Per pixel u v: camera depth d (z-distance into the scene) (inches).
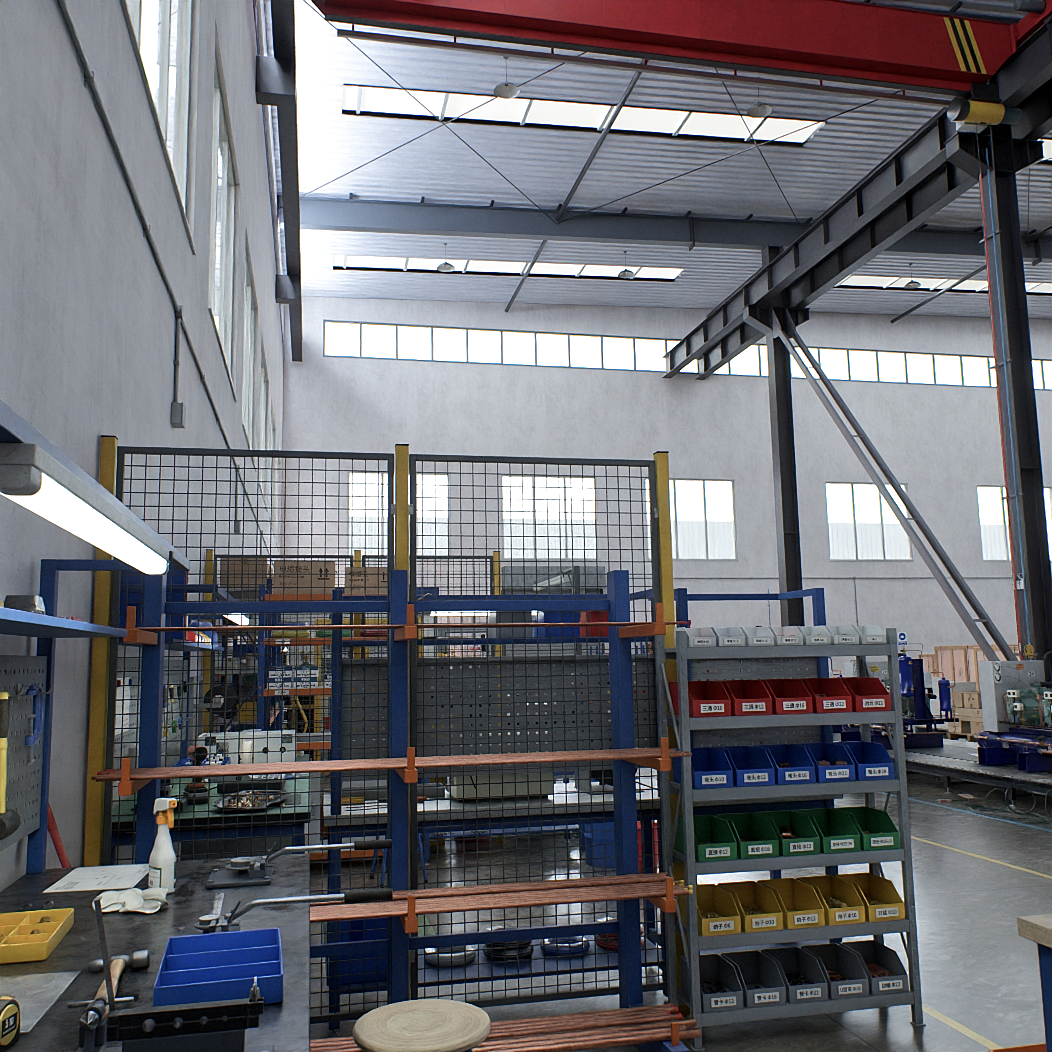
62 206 119.58
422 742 150.35
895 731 148.08
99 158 139.76
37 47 108.16
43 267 111.48
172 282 212.94
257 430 546.04
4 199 97.23
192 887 95.95
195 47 255.47
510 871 251.08
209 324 289.27
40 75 109.45
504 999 142.74
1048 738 350.28
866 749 154.56
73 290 125.48
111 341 149.39
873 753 152.56
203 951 72.43
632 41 503.72
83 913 86.61
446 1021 87.09
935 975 164.24
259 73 496.77
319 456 147.57
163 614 135.33
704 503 1083.53
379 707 149.67
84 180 130.82
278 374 864.93
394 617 140.19
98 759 134.96
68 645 124.85
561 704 155.79
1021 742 357.93
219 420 313.52
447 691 147.43
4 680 91.88
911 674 427.98
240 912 78.80
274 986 62.63
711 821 148.85
